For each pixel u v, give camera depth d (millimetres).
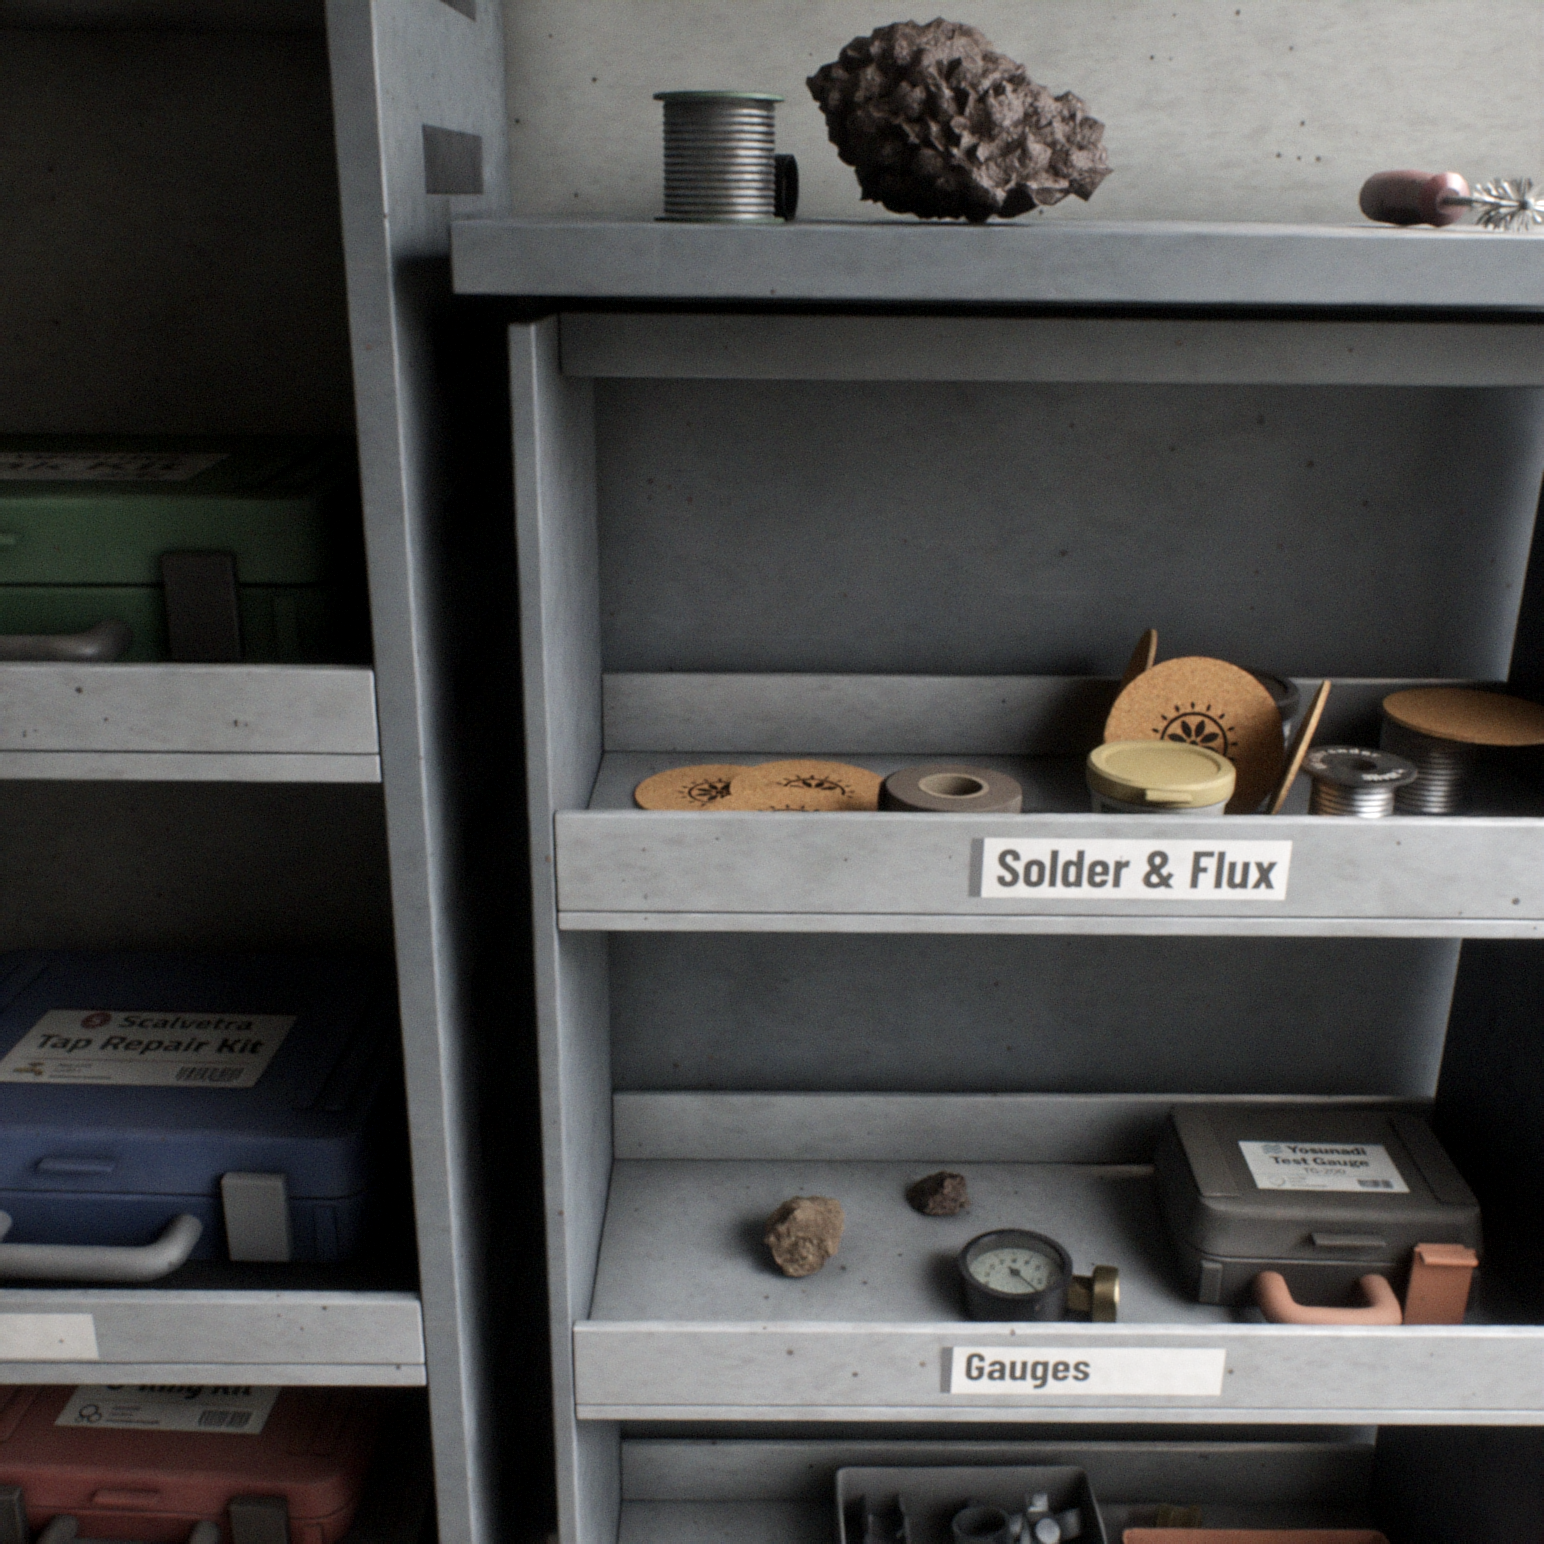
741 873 756
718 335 750
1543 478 931
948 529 955
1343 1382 858
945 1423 1179
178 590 779
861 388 927
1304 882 759
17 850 1143
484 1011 900
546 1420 1190
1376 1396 861
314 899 1157
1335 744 981
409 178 690
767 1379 855
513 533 990
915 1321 927
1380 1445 1159
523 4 934
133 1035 997
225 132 961
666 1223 1013
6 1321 832
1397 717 882
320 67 947
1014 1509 1153
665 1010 1063
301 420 1029
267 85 950
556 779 758
